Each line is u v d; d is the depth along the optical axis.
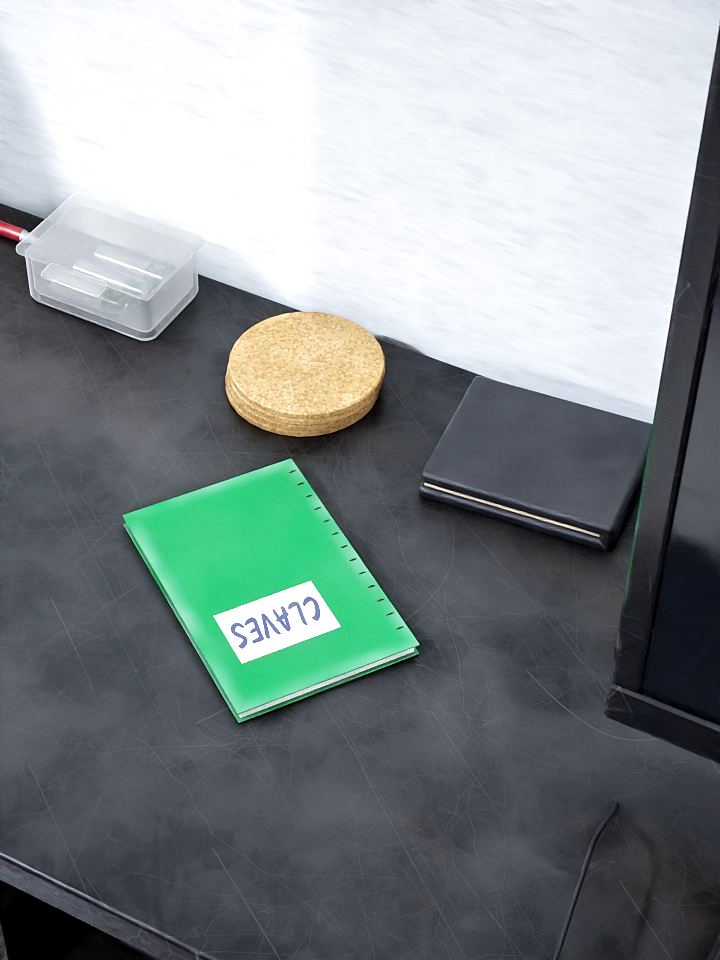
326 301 1.156
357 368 1.088
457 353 1.130
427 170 1.052
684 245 0.682
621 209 1.004
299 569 0.992
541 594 0.993
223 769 0.910
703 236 0.675
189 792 0.901
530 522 1.021
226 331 1.141
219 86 1.088
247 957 0.838
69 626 0.973
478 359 1.125
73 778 0.906
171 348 1.129
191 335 1.138
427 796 0.901
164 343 1.132
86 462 1.059
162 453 1.065
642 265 1.021
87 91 1.143
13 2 1.126
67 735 0.924
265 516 1.019
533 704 0.941
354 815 0.892
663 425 0.741
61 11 1.112
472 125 1.018
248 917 0.852
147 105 1.126
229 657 0.949
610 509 1.011
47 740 0.921
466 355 1.127
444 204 1.062
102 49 1.115
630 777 0.910
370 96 1.039
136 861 0.873
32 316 1.148
